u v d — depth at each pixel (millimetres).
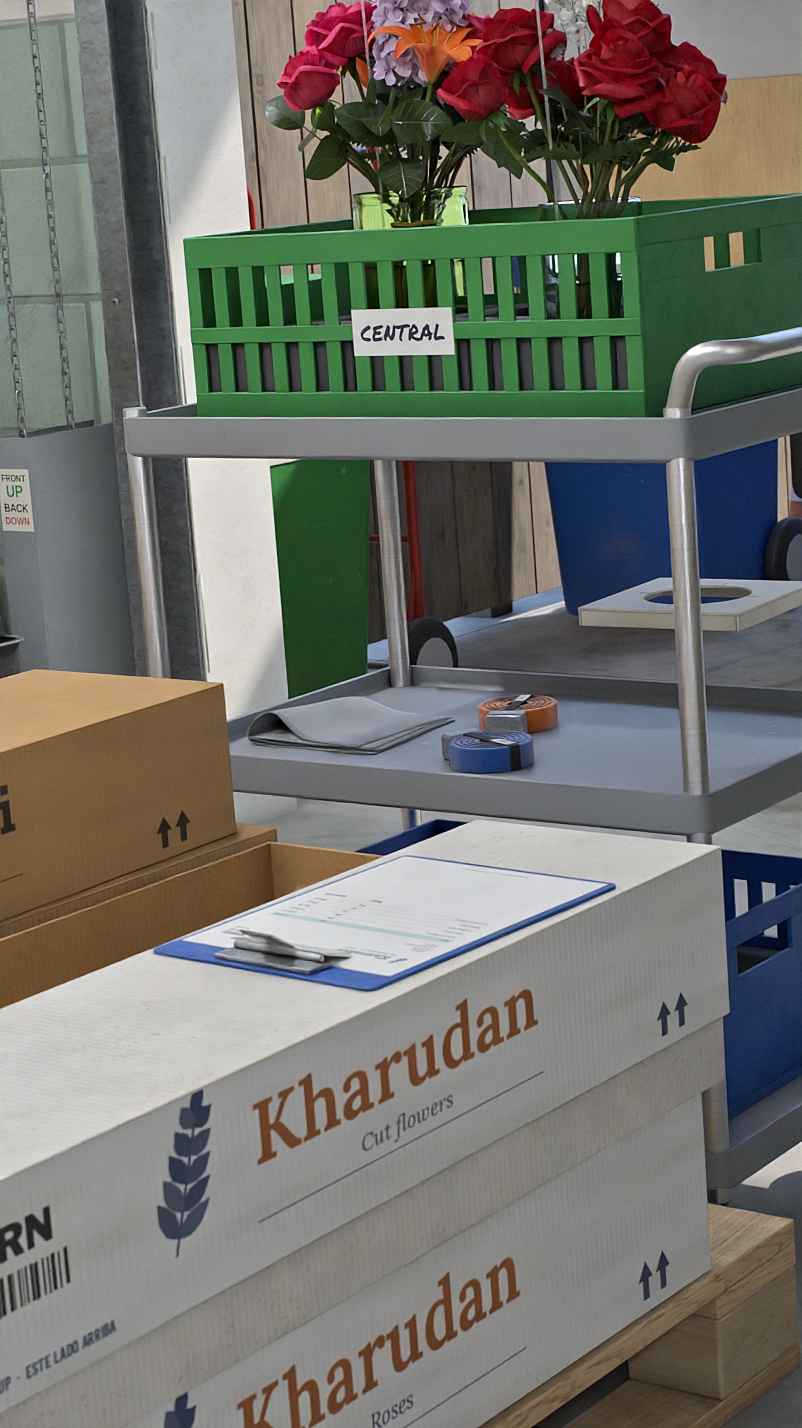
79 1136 1873
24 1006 2165
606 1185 2392
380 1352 2156
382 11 3026
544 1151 2301
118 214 4562
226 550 4787
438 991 2162
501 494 6622
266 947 2229
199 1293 1965
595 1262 2386
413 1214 2166
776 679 5782
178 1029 2082
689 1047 2468
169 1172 1933
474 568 6561
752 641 6200
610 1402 2572
